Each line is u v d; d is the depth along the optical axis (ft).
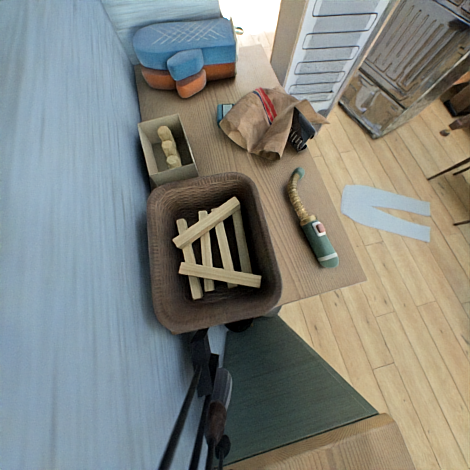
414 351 3.283
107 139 0.716
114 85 0.919
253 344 2.240
